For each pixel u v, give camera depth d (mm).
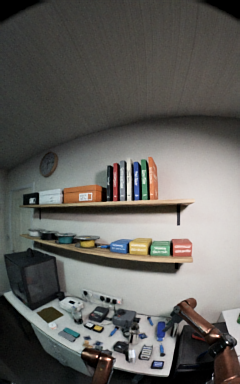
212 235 792
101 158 1155
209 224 807
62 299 1024
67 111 855
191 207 864
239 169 734
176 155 923
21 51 216
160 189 954
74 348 473
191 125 883
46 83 529
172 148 936
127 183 813
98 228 1115
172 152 935
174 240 795
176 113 883
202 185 843
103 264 1076
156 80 579
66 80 548
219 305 683
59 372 434
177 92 655
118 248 826
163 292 875
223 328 411
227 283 695
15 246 1696
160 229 933
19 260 895
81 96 716
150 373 282
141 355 420
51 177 1386
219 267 743
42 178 1453
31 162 1600
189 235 854
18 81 424
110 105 837
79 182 1224
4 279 1662
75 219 1211
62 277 1247
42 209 1410
